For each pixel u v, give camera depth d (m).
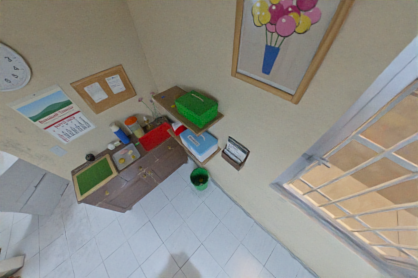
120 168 1.081
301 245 0.948
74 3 0.590
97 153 1.177
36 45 0.568
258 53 0.378
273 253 1.262
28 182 1.233
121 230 1.390
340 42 0.240
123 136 1.189
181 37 0.593
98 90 0.915
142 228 1.417
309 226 0.714
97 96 0.928
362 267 0.554
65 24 0.610
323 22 0.234
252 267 1.191
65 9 0.578
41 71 0.633
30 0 0.488
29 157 0.771
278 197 0.789
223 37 0.438
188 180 1.814
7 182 1.066
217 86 0.615
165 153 1.400
